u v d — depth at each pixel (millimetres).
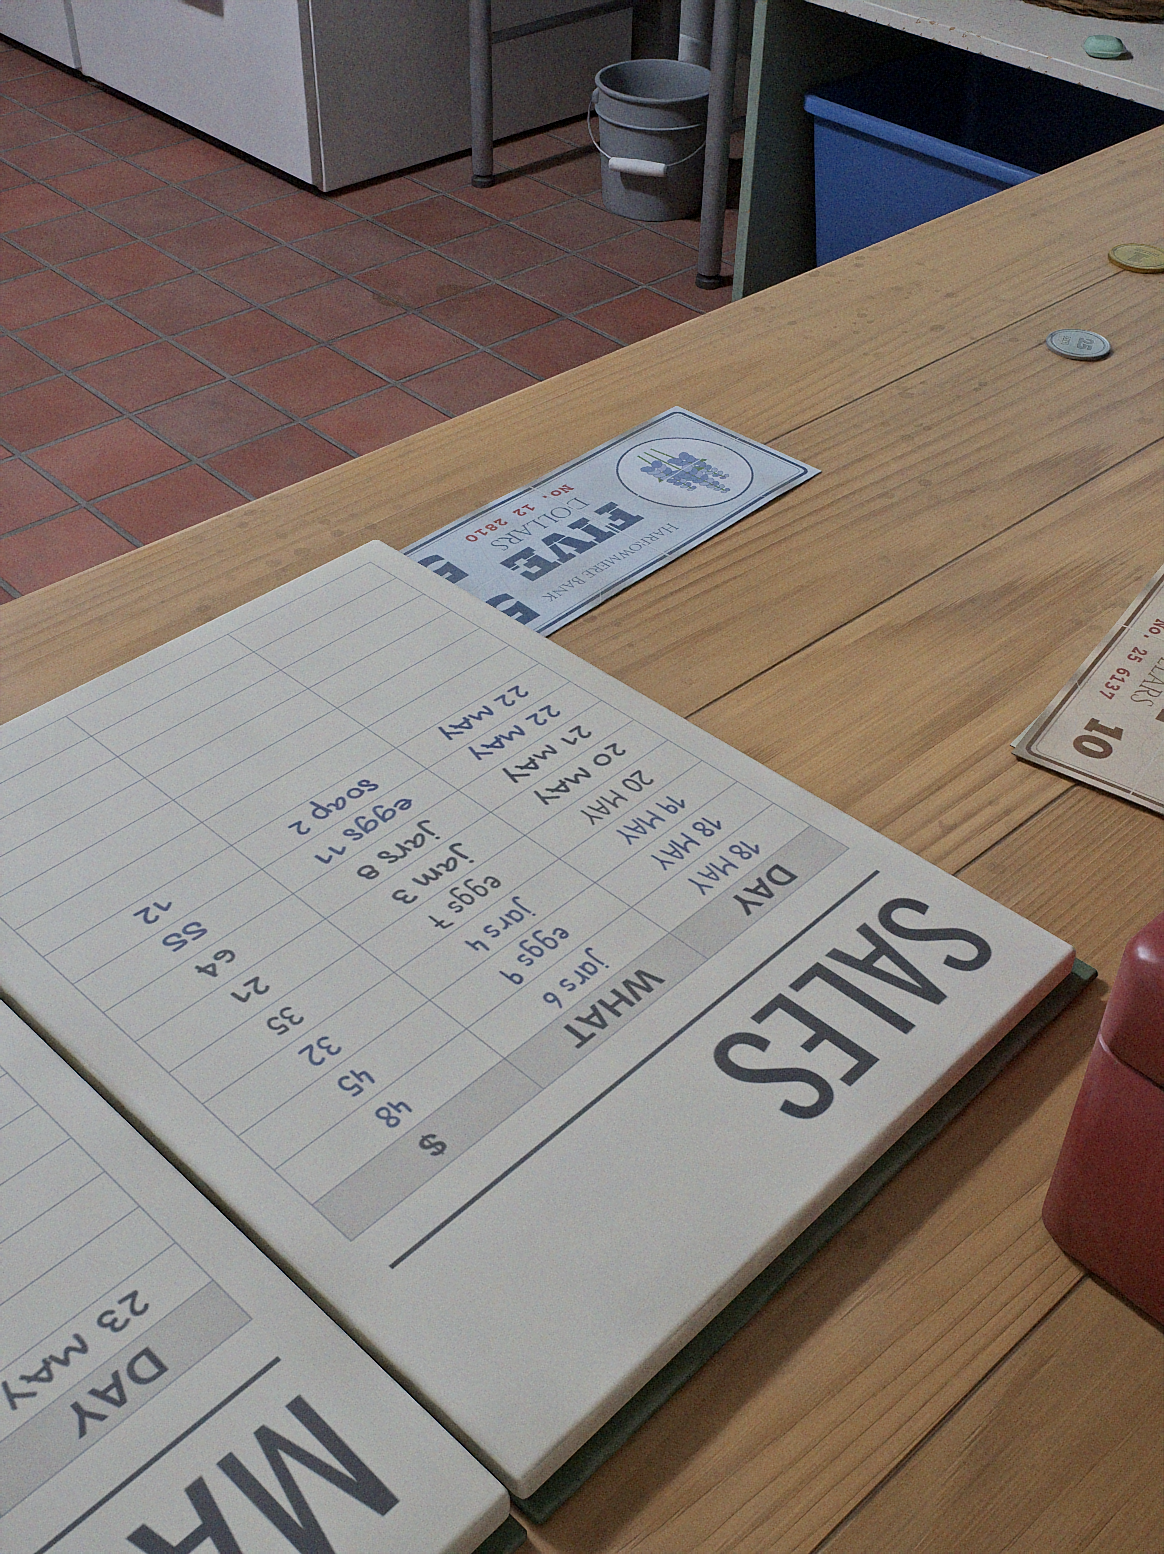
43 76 3110
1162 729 483
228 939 400
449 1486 300
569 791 443
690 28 2995
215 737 457
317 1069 371
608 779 447
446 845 426
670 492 580
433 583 515
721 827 433
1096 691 496
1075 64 1867
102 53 2955
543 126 2960
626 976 393
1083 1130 330
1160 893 435
